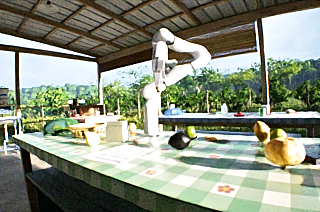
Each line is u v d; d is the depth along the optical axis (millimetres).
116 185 532
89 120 3186
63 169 760
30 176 1283
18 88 3745
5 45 3498
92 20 3569
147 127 1208
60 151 874
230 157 663
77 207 876
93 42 4718
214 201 372
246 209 328
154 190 446
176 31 4133
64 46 4676
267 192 381
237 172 517
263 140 829
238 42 3066
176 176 525
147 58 4368
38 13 3129
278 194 365
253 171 511
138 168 609
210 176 507
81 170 659
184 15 3425
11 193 1796
